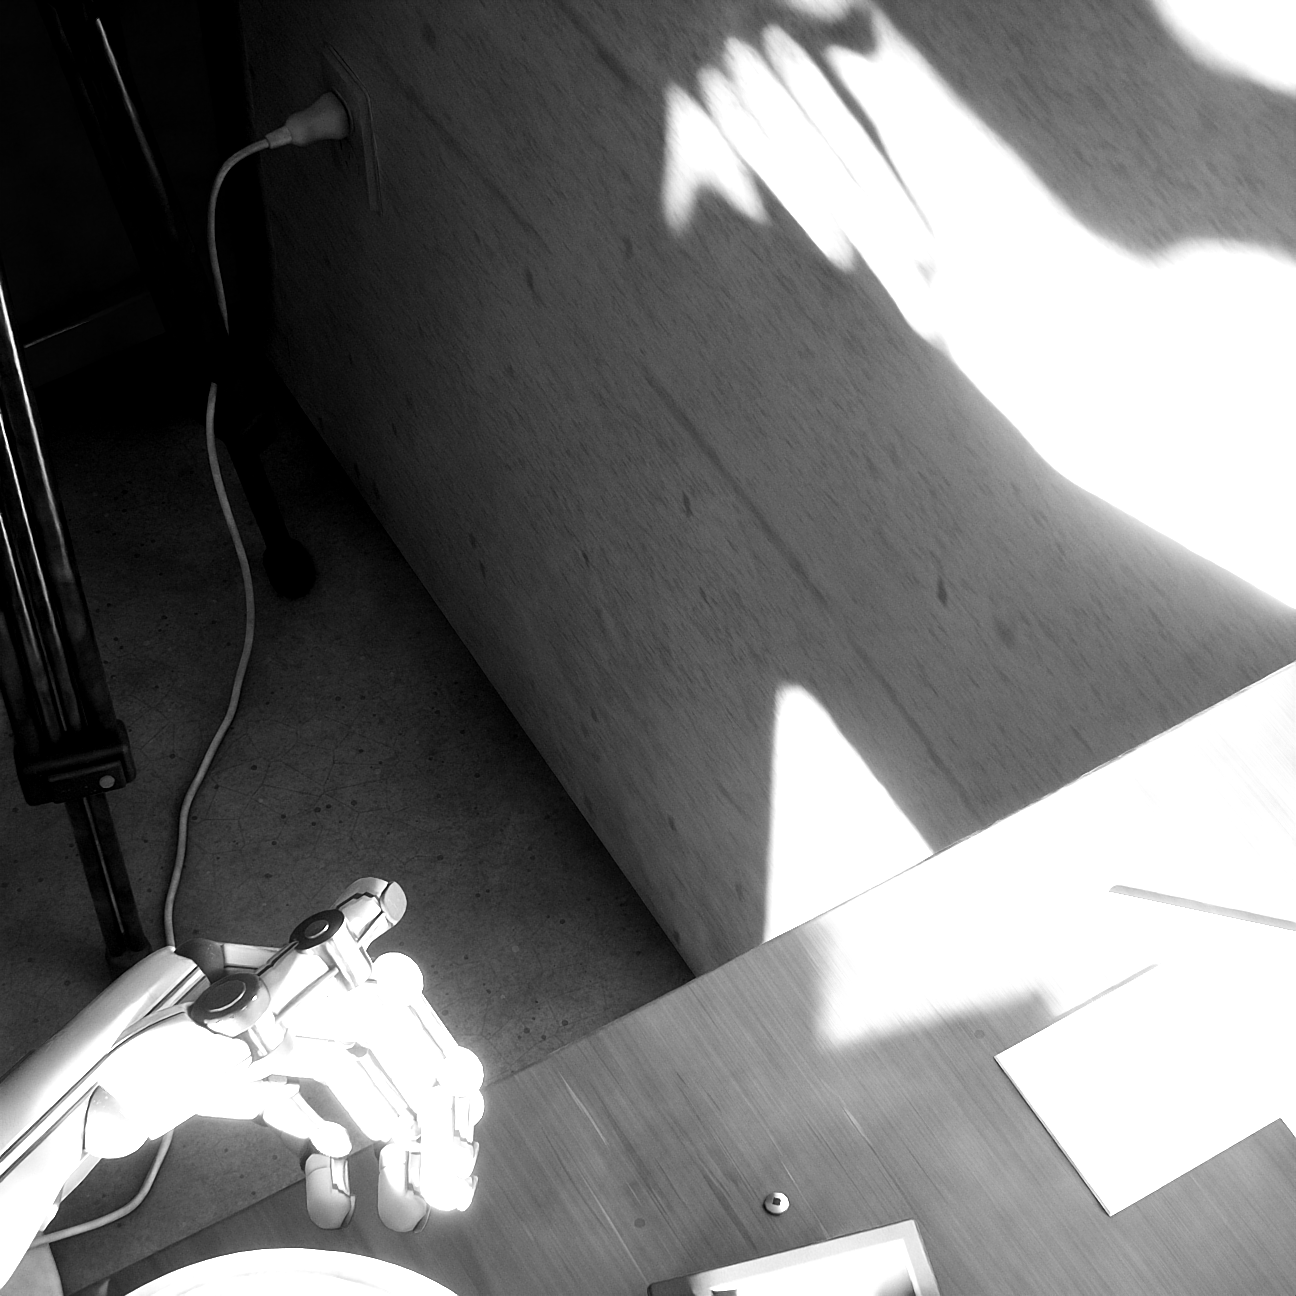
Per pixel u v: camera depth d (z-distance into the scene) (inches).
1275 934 37.35
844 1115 35.88
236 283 85.99
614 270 60.78
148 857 80.68
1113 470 44.70
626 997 77.71
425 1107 32.70
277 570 84.91
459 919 79.32
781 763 64.48
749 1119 35.87
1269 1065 36.13
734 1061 36.39
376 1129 33.84
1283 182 36.99
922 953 37.33
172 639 85.49
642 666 70.62
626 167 57.66
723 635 64.36
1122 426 43.84
